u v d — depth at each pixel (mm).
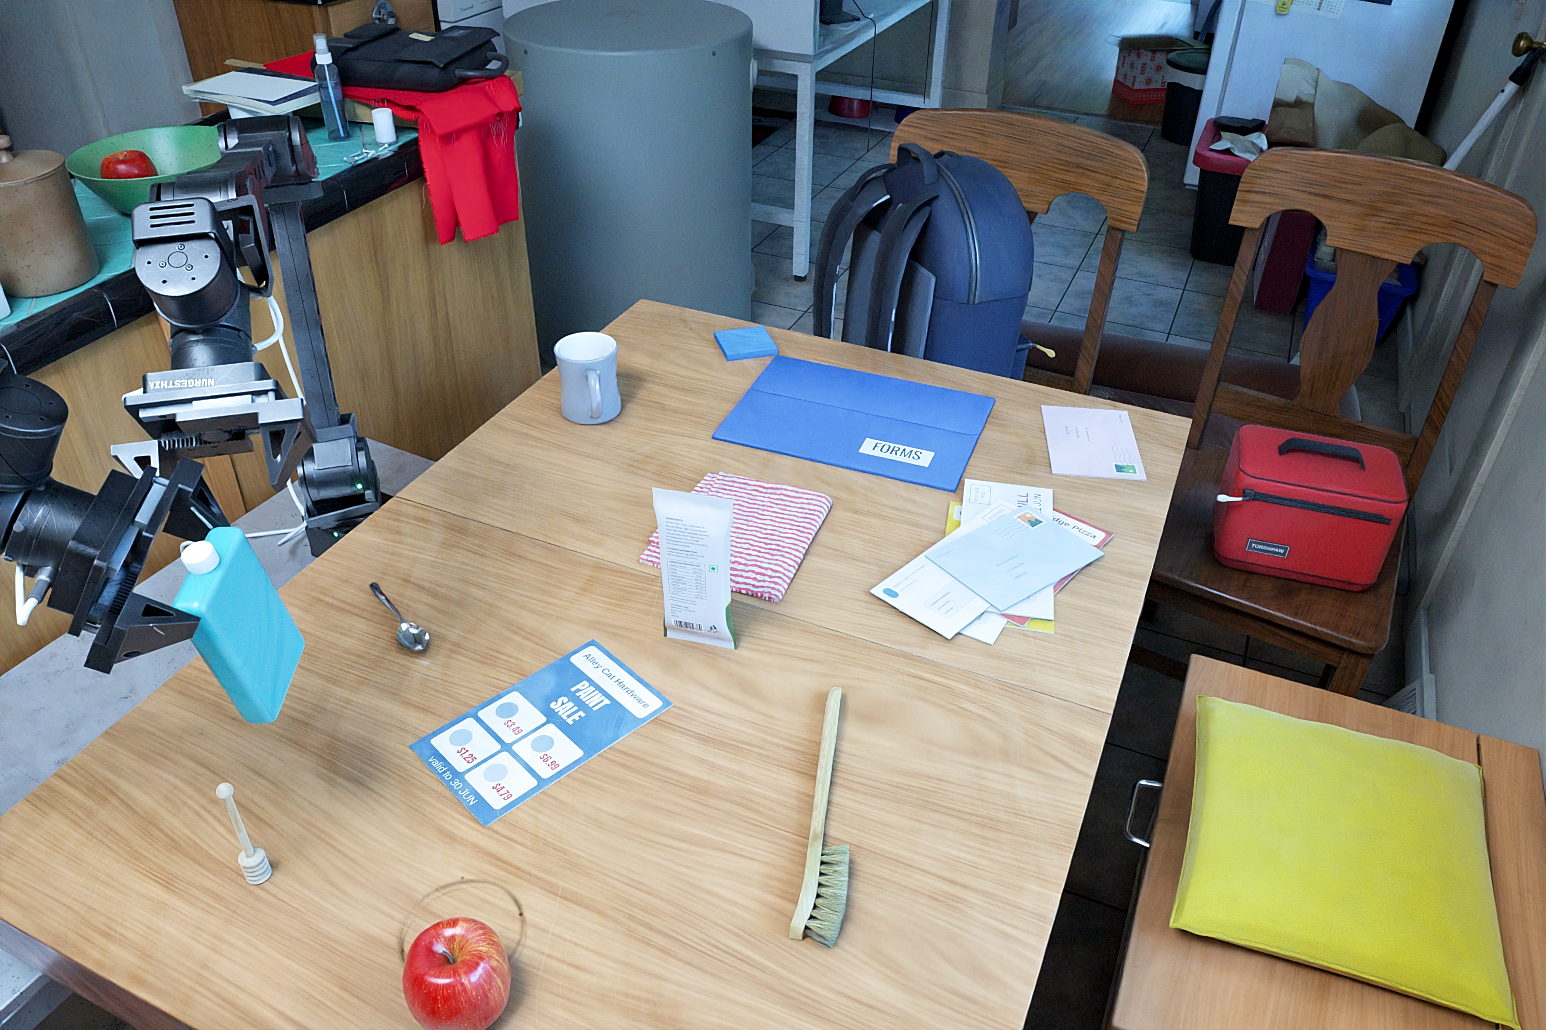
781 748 1036
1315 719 1471
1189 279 3702
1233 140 3693
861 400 1535
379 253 1861
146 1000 821
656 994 836
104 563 682
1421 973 1104
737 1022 819
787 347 1667
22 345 1314
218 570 750
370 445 1733
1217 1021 1128
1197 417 1989
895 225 1625
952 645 1152
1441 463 2446
